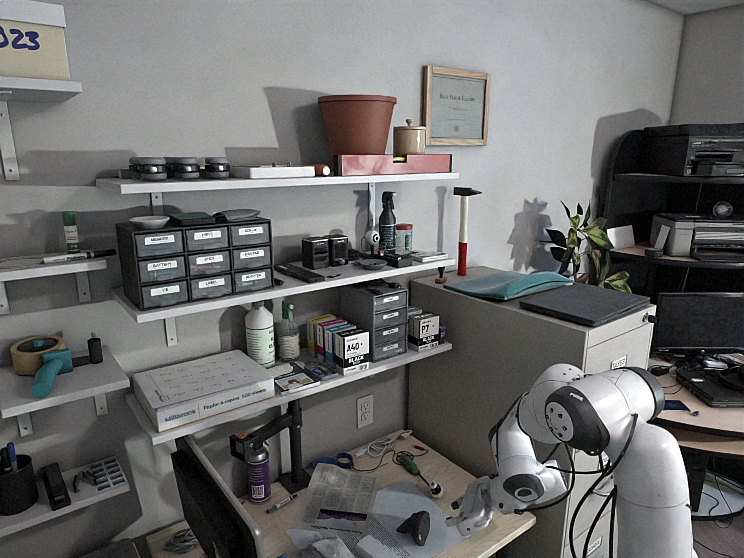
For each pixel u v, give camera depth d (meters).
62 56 0.882
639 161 2.458
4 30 0.826
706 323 2.384
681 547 0.796
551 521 1.459
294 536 1.386
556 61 2.068
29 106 1.057
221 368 1.303
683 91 2.674
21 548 1.221
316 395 1.669
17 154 1.061
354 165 1.280
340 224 1.589
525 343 1.435
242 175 1.158
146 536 1.409
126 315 1.258
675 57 2.650
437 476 1.643
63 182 1.121
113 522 1.344
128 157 1.189
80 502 1.137
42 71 0.868
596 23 2.179
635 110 2.516
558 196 2.268
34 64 0.860
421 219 1.793
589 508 1.504
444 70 1.689
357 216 1.623
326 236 1.458
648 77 2.527
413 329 1.562
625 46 2.348
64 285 1.163
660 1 2.375
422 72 1.663
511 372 1.492
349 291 1.526
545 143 2.133
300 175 1.201
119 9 1.119
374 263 1.441
